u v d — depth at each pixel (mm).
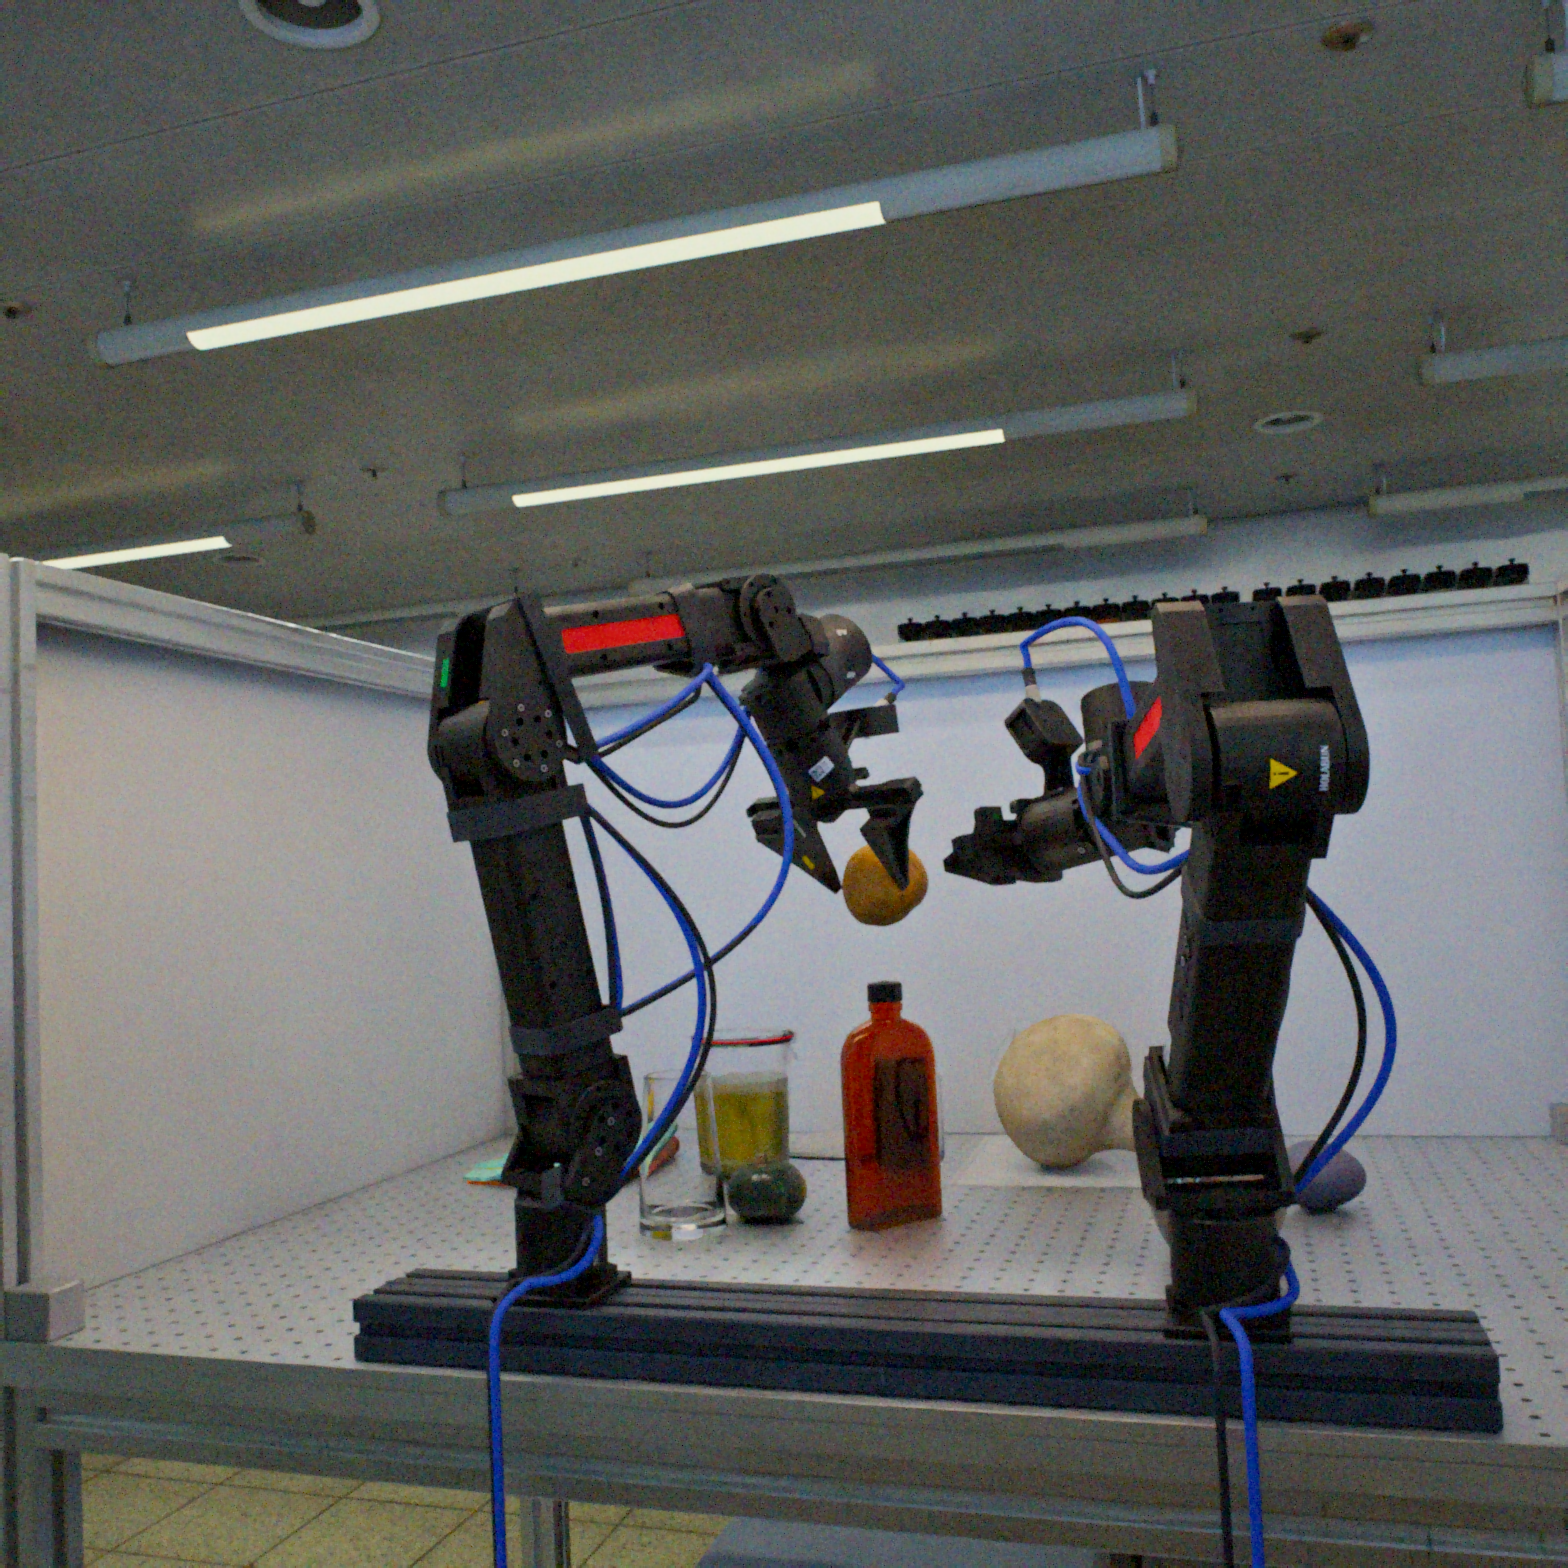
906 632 5748
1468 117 2629
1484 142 2726
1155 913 1624
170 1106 1256
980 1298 892
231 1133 1329
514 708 912
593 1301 915
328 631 6232
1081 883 1651
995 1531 816
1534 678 1518
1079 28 2299
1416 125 2651
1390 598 1528
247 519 4614
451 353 3565
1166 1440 780
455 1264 1188
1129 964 1630
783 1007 1752
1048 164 2442
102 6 2118
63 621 1140
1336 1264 1067
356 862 1546
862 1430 832
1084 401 3837
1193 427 4457
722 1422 858
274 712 1429
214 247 2923
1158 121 2600
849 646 1153
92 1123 1170
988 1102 1671
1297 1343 780
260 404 3861
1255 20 2296
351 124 2483
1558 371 4073
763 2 2193
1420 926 1540
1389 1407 759
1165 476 5011
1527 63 2250
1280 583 5605
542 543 5563
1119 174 2433
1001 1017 1671
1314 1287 1013
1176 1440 779
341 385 3749
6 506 4700
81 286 3073
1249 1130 809
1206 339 3707
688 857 1799
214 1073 1312
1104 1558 1387
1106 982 1637
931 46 2331
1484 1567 740
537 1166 985
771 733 1124
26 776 1079
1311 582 5571
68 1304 1034
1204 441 4612
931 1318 860
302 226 2852
